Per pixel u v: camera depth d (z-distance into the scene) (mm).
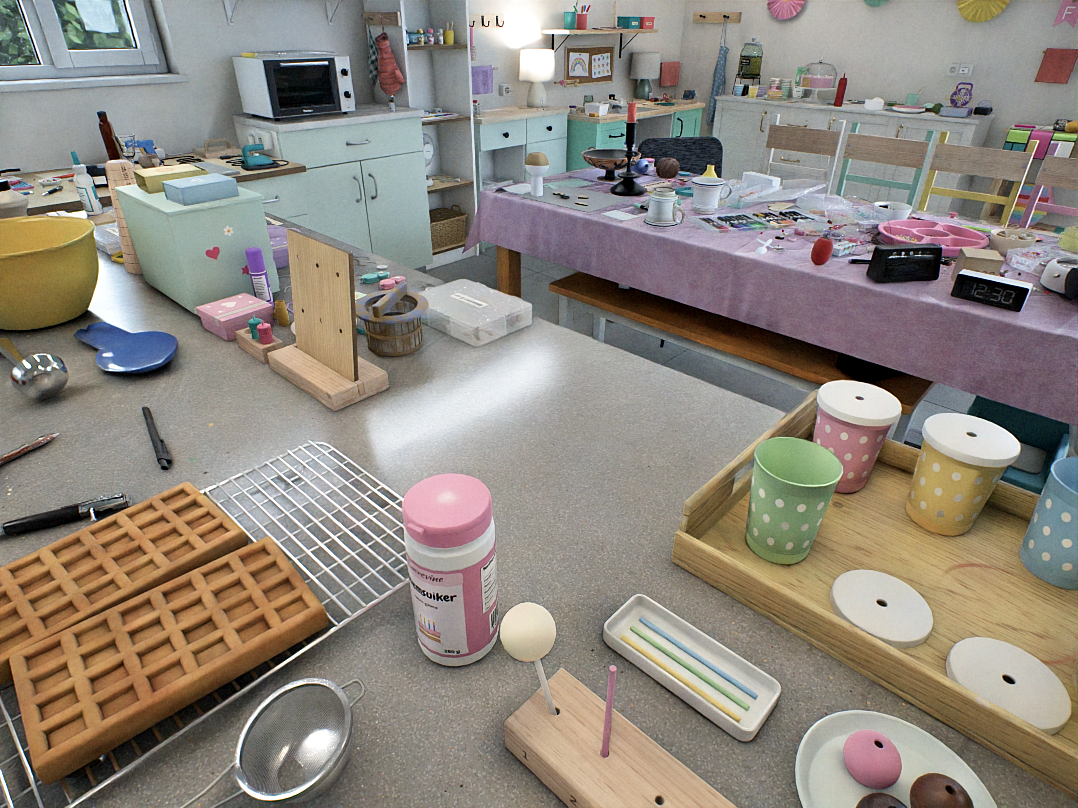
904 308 1565
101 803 393
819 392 630
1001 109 4131
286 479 638
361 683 411
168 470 677
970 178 4332
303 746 424
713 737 432
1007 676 460
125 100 2763
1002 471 554
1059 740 397
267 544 531
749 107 4813
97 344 913
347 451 710
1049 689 449
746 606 528
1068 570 529
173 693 416
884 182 3491
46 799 394
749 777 409
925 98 4384
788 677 472
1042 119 4013
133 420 759
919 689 445
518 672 473
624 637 494
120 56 2771
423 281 1162
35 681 425
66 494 642
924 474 585
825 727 428
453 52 3606
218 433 738
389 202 3383
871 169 4415
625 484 664
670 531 604
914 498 603
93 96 2679
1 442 719
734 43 5105
